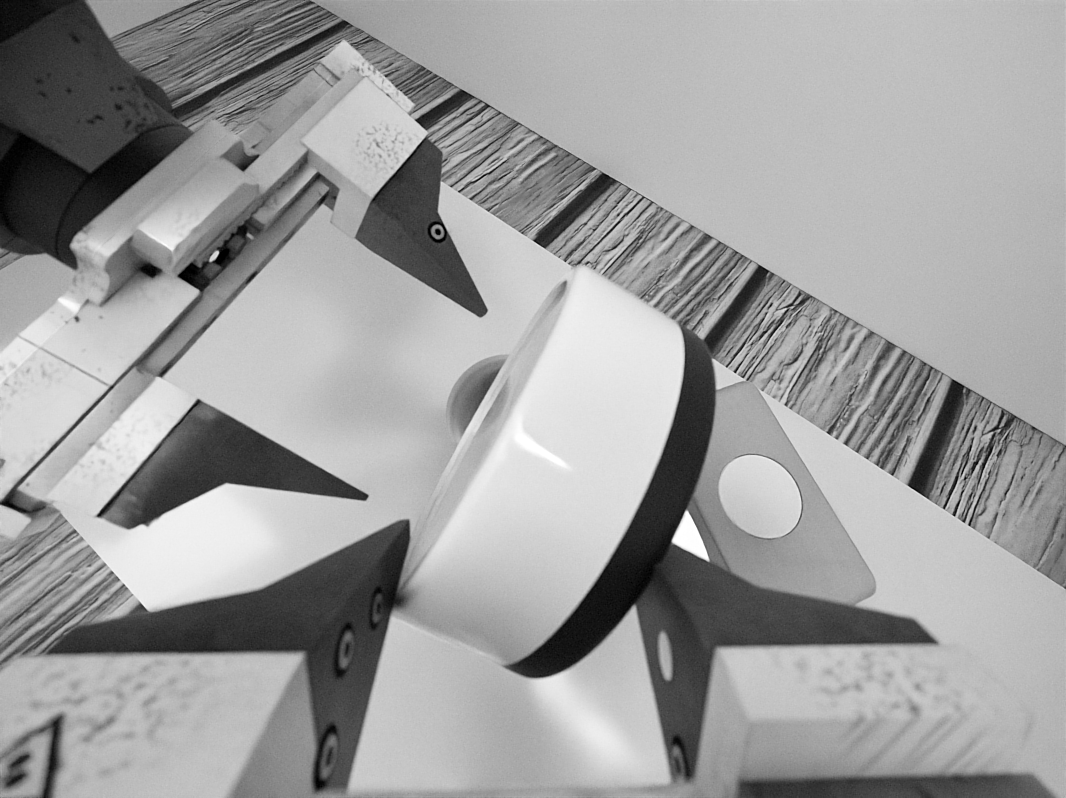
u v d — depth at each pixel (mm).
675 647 87
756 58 348
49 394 131
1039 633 337
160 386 135
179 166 135
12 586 308
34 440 128
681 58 380
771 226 434
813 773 62
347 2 573
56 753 52
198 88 525
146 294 144
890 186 352
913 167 335
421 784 277
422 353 399
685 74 387
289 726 62
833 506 367
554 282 441
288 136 162
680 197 473
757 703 61
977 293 367
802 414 403
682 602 84
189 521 330
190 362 381
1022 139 290
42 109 104
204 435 140
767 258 460
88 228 123
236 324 399
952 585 347
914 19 283
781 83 349
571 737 292
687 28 362
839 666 67
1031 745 307
